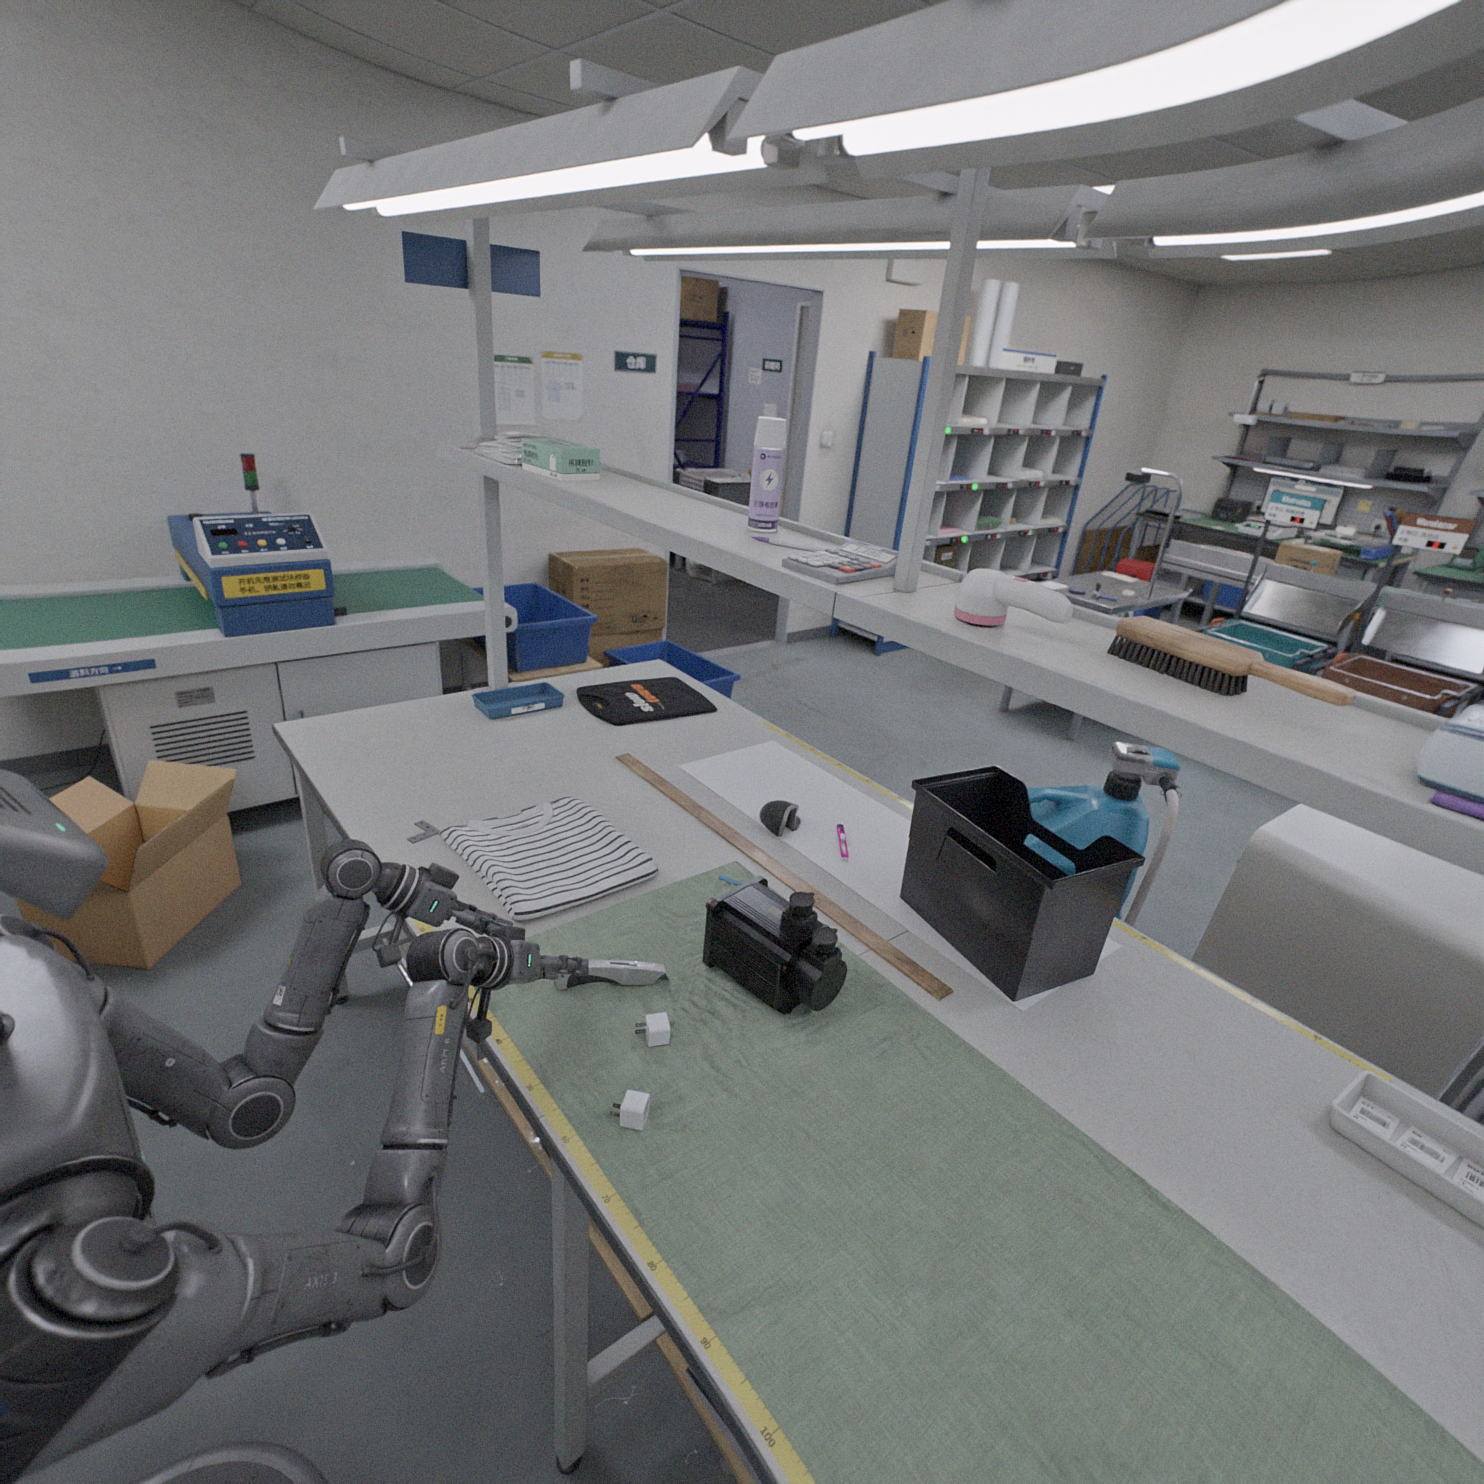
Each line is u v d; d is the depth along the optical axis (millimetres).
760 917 1312
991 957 1409
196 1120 1010
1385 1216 1093
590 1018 1269
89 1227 609
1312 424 6309
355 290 3395
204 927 2640
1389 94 2776
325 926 1085
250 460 3277
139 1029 959
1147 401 7263
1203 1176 1112
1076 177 3706
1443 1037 1657
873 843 1788
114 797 2709
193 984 2420
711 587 6822
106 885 2274
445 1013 993
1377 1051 1747
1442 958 1626
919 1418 831
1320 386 6576
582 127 942
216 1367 688
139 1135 1984
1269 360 6801
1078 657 942
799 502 5278
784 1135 1112
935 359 1028
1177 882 3369
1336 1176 1134
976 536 5750
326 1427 1520
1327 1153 1166
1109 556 7728
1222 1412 873
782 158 830
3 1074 668
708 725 2273
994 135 669
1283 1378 909
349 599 3331
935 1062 1250
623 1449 1509
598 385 4176
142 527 3266
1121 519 7235
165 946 2511
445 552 4026
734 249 1710
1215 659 863
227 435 3319
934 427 1051
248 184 3085
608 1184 1029
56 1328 561
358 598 3352
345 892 1088
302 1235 770
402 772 1898
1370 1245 1055
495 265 1965
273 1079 1058
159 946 2485
